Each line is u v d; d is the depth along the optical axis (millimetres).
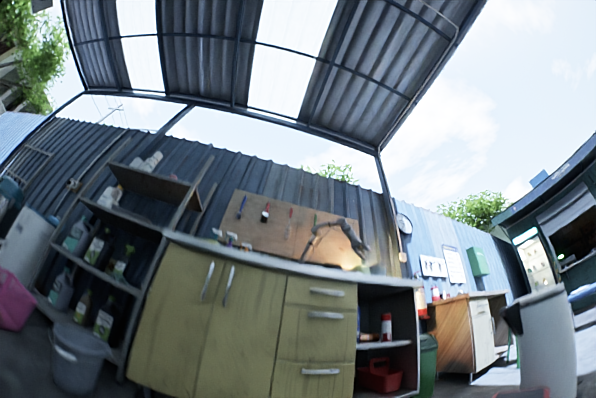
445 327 1130
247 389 485
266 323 666
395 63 1675
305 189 1974
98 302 790
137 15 1167
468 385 648
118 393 325
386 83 1913
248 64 1952
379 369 805
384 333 847
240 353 566
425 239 2078
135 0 983
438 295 1417
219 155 1889
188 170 1690
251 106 2443
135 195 1357
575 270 1037
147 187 1228
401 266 1591
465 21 942
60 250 577
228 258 792
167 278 642
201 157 1803
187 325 566
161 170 1592
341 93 2169
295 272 824
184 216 1394
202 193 1596
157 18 1224
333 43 1642
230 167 1835
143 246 1158
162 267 659
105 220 1021
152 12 1208
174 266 681
